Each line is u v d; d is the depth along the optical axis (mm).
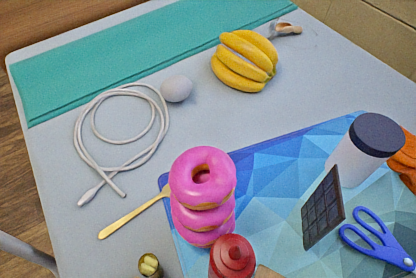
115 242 509
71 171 601
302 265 465
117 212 541
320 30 820
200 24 860
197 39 820
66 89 735
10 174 1212
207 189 388
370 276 449
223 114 663
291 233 495
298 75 721
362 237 478
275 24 851
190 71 756
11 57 844
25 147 1291
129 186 571
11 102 1466
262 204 529
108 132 655
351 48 766
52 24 891
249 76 666
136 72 756
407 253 465
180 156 442
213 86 718
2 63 896
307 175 557
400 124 614
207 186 392
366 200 520
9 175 1210
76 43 804
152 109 679
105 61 788
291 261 470
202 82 729
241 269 321
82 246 508
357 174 489
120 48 811
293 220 508
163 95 664
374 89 677
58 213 548
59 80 755
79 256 499
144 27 841
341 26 1218
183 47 804
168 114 667
